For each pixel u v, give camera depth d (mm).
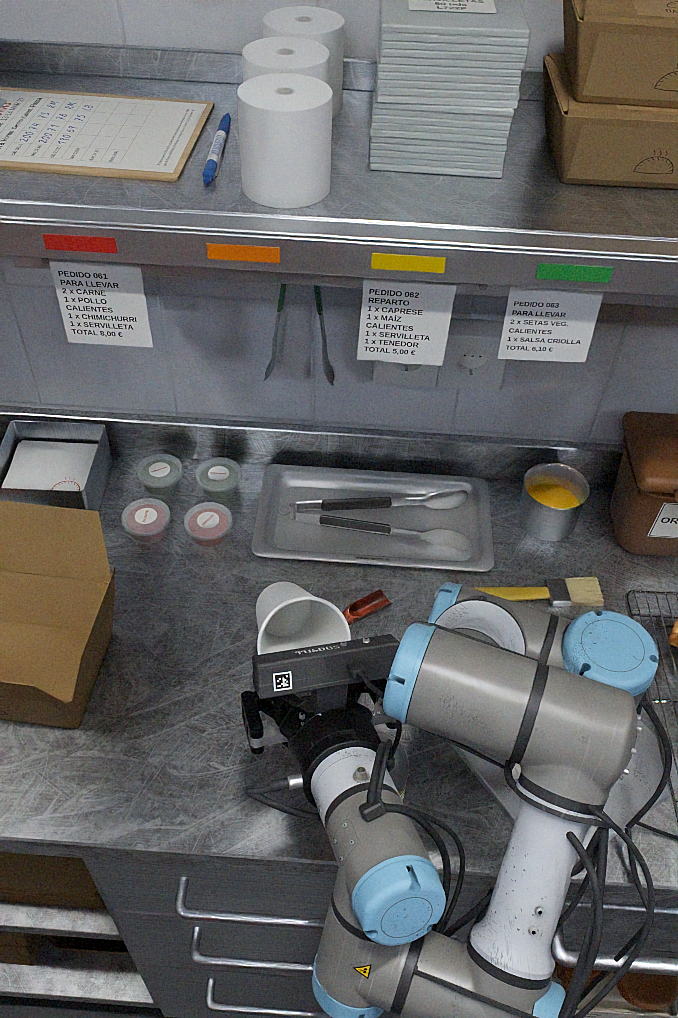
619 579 1145
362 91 883
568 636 816
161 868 927
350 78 874
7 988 1457
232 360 1166
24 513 972
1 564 1010
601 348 1114
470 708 600
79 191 720
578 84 692
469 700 600
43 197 712
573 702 591
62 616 1049
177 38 871
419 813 635
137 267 741
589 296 734
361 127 823
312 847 889
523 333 766
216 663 1037
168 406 1234
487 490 1224
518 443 1220
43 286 1098
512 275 698
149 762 948
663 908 959
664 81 682
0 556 1005
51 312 1127
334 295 1081
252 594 1110
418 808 921
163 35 869
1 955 1451
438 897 577
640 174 741
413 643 621
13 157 751
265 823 905
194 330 1134
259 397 1211
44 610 1046
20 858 1166
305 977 1207
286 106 657
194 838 891
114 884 973
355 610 1093
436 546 1172
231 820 906
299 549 1161
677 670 1050
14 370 1203
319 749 683
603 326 1090
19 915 1191
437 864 881
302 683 702
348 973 617
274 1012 1208
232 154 776
